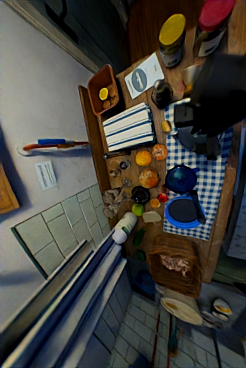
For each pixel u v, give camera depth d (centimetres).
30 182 29.1
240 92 10.0
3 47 21.5
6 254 22.9
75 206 42.9
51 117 34.3
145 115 35.3
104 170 59.1
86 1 45.8
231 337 55.2
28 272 26.6
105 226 60.6
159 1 74.0
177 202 46.1
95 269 23.5
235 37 21.7
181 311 59.1
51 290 17.7
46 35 29.6
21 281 24.9
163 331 65.6
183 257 39.8
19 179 26.6
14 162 25.5
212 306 53.2
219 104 12.7
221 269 58.7
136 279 77.1
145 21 84.1
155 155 43.9
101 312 22.6
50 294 17.5
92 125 50.4
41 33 28.8
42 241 30.3
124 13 83.6
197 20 68.1
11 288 22.9
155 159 45.9
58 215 36.0
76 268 23.3
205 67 11.5
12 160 25.1
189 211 44.2
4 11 20.7
